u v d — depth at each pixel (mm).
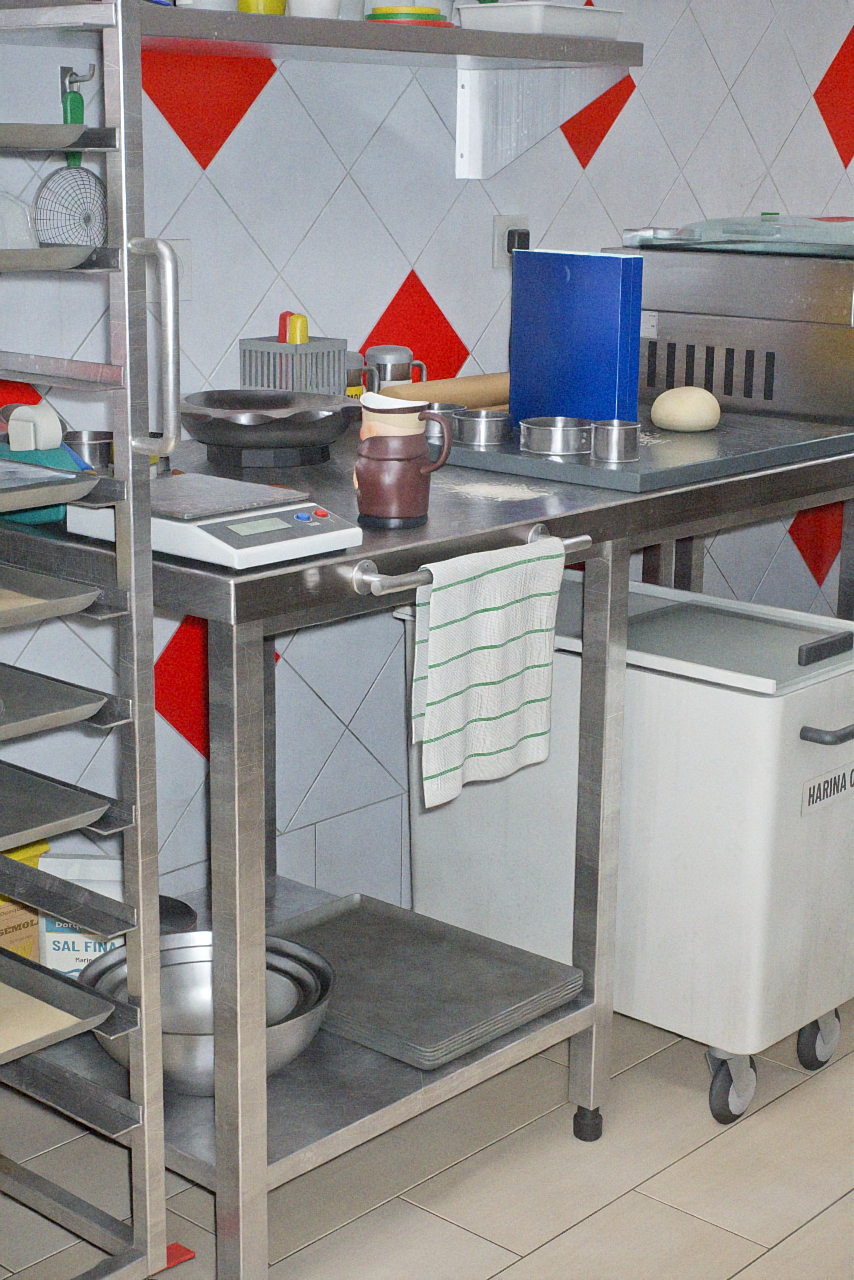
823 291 2818
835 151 3936
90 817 1885
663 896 2557
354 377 2851
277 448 2508
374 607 2086
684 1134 2593
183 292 2736
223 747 1969
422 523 2150
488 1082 2731
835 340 2819
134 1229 2025
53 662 2688
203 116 2721
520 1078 2743
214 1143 2147
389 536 2092
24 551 2086
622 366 2566
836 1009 2780
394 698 3225
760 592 4008
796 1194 2447
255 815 1994
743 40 3638
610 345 2565
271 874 2932
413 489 2122
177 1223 2365
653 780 2531
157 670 2831
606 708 2419
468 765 2110
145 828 1913
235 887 1994
